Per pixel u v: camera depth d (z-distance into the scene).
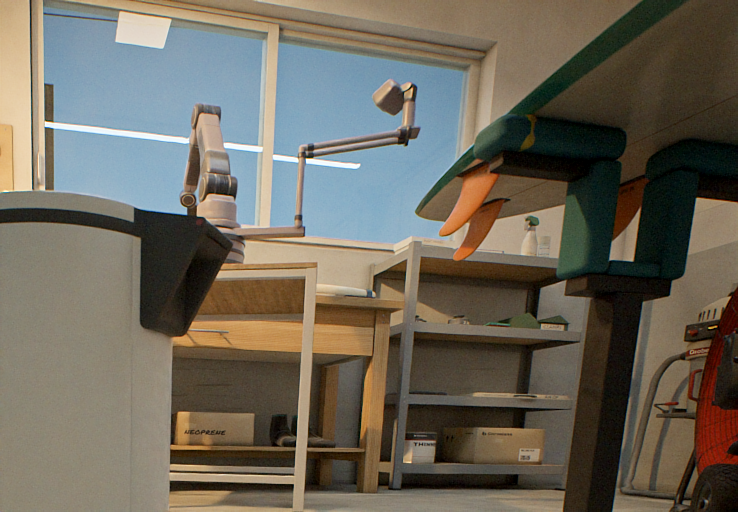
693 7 0.644
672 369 2.884
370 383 2.444
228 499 2.138
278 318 2.087
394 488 2.698
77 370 0.771
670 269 0.950
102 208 0.750
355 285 2.881
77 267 0.750
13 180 2.523
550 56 2.880
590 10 2.880
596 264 0.923
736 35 0.683
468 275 2.935
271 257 2.782
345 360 2.612
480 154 0.907
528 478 3.242
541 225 3.015
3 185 2.507
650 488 2.995
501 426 3.159
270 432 2.718
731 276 2.630
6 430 0.783
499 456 2.835
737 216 2.605
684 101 0.820
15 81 2.464
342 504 2.038
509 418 3.160
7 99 2.469
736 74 0.756
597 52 0.733
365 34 2.772
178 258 0.771
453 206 1.278
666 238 0.945
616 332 0.957
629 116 0.863
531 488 2.982
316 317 2.361
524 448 2.858
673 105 0.831
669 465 2.902
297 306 1.975
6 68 2.450
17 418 0.777
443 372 3.044
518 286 3.029
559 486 3.172
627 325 0.959
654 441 2.973
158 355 0.844
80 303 0.758
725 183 0.962
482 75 2.922
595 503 1.004
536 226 3.011
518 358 3.112
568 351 3.162
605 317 0.965
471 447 2.822
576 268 0.938
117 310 0.780
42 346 0.760
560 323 2.793
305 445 1.603
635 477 3.072
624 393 0.979
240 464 2.918
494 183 1.029
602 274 0.940
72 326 0.760
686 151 0.919
